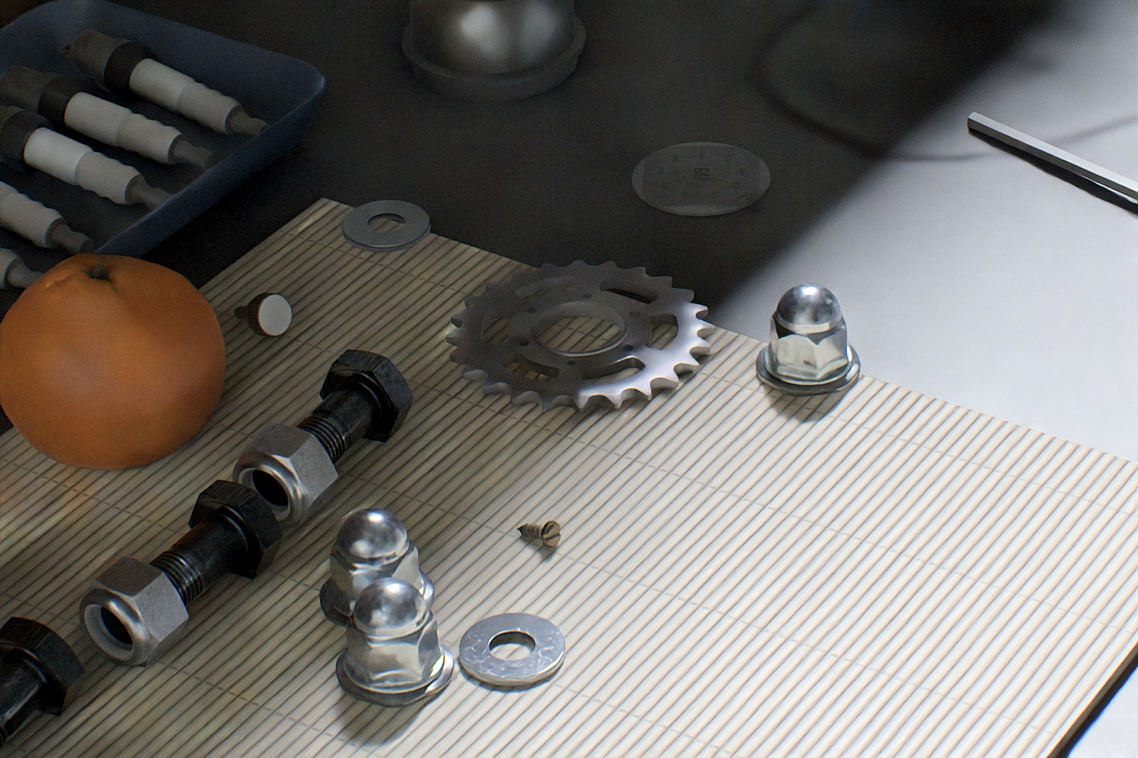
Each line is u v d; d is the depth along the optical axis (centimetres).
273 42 105.8
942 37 104.5
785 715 75.4
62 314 82.8
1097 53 103.3
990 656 77.0
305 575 80.7
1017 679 76.2
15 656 75.2
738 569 80.3
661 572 80.3
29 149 97.2
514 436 85.6
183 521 82.7
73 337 82.4
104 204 96.7
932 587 79.4
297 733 75.4
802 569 80.2
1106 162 97.5
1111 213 95.0
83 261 83.9
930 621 78.2
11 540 82.2
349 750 74.8
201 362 83.6
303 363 88.8
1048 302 91.0
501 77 101.3
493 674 76.7
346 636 78.5
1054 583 79.3
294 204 97.0
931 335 89.8
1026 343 89.3
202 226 96.1
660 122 100.5
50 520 82.9
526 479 83.9
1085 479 82.9
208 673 77.4
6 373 83.3
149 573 77.2
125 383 82.2
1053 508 81.9
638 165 98.0
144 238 93.5
